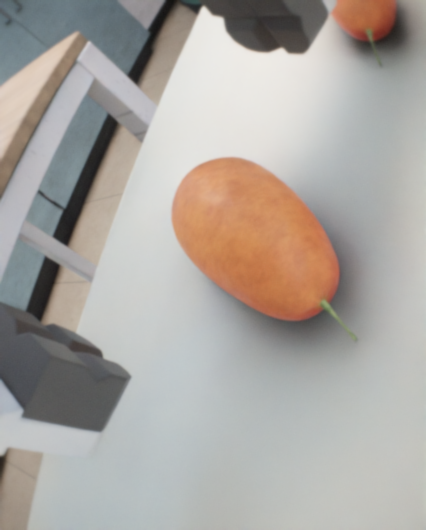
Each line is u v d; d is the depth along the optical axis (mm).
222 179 82
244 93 131
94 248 1508
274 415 81
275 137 114
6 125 340
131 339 111
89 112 1633
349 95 106
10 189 314
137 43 1847
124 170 1625
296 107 115
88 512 94
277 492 73
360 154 96
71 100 362
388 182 89
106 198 1608
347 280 85
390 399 69
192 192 84
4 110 374
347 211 92
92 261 1481
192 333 101
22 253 1393
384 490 62
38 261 1443
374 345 76
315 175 101
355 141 98
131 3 1872
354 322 80
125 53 1787
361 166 94
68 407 57
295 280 73
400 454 64
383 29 99
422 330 71
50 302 1526
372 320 78
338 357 79
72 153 1569
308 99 114
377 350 75
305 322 86
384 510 60
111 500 92
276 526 69
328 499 67
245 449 81
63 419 56
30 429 53
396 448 65
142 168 143
